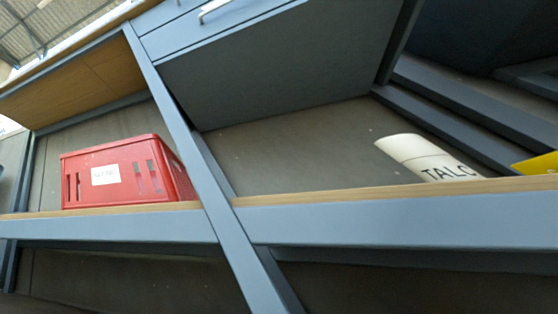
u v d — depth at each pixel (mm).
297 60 515
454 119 492
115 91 1154
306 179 581
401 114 547
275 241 241
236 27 469
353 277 449
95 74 1059
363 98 610
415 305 394
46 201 1127
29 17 2483
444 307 378
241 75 567
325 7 411
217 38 483
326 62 514
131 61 975
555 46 417
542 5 359
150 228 327
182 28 578
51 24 2514
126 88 1128
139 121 1069
